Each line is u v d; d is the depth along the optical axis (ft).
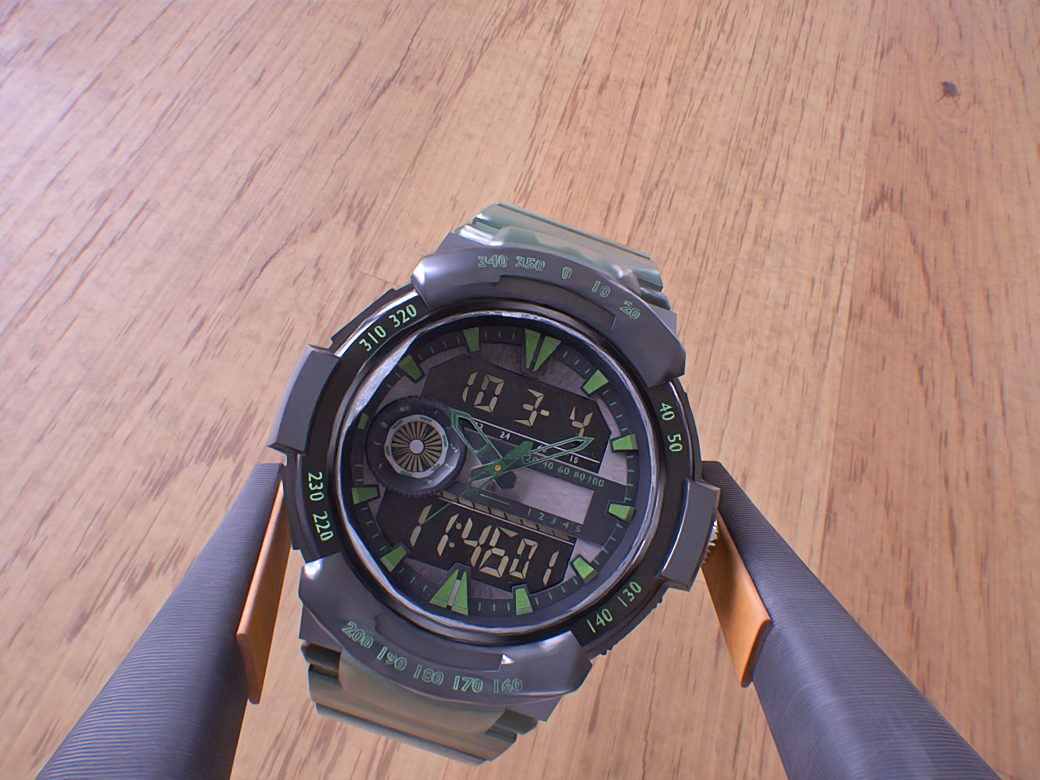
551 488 0.303
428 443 0.303
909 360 0.828
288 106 0.851
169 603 0.263
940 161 0.979
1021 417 0.817
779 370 0.796
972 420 0.806
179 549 0.624
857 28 1.075
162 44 0.862
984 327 0.866
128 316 0.708
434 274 0.289
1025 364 0.851
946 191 0.956
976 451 0.789
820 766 0.237
